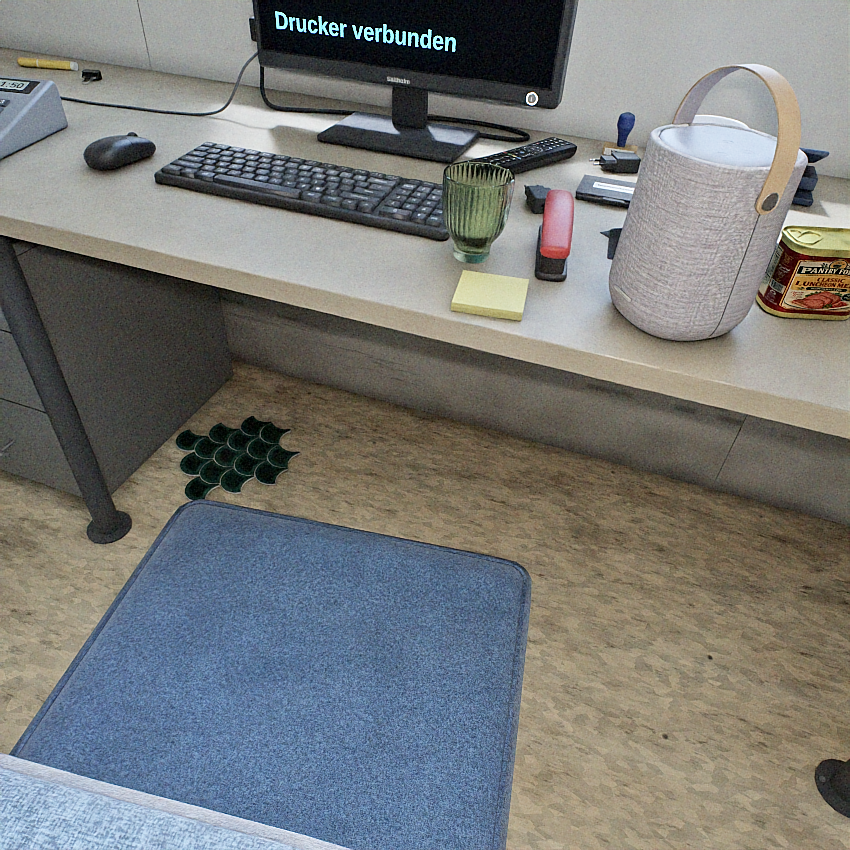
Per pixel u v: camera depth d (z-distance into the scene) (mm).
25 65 1357
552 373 1510
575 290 738
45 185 893
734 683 1176
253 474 1508
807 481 1450
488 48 967
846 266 670
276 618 711
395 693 659
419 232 821
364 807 568
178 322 1514
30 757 595
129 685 642
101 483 1284
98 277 1248
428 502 1476
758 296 733
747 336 680
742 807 1018
